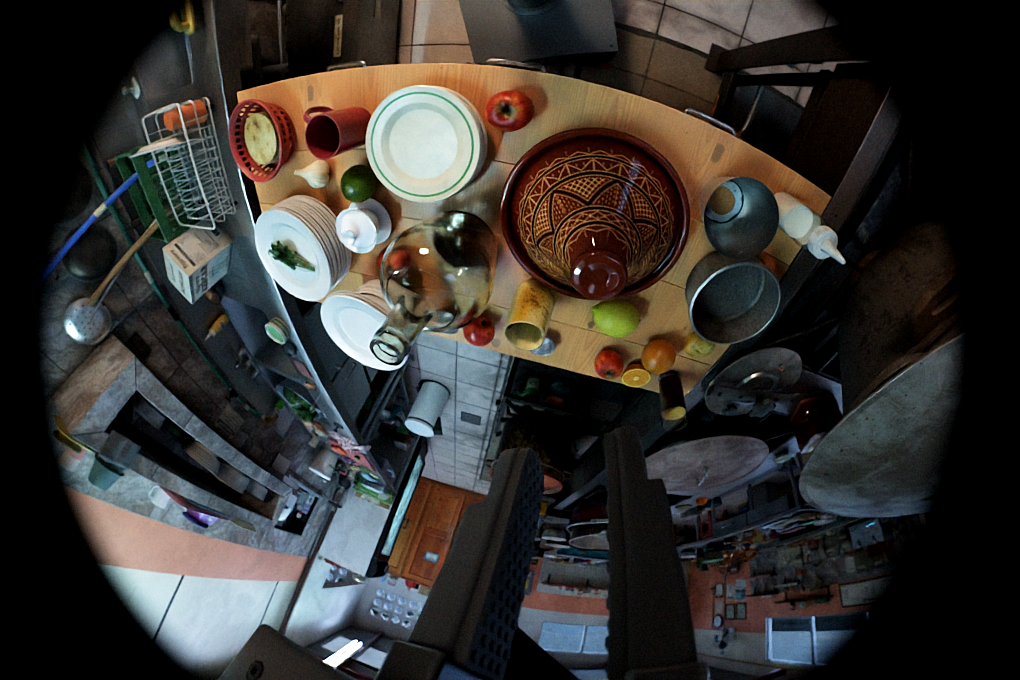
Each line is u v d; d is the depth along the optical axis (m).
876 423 0.157
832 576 1.648
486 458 3.635
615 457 0.076
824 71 0.276
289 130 0.436
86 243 0.372
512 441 1.598
